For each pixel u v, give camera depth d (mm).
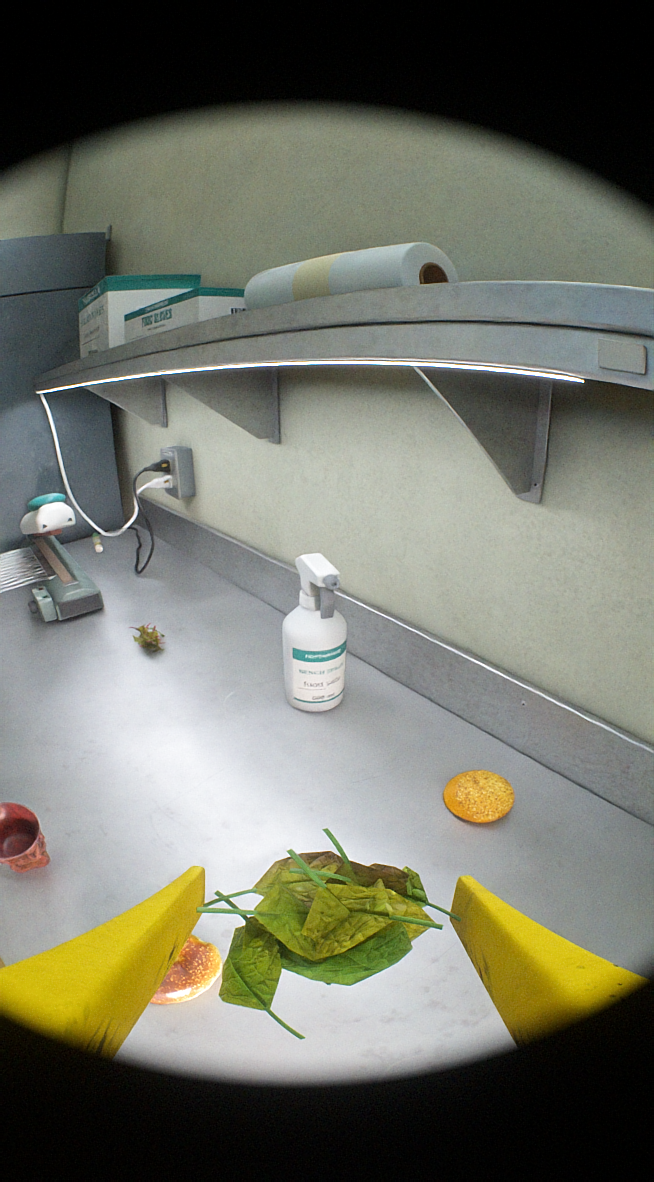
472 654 570
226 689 669
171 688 670
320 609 564
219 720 610
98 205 973
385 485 595
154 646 747
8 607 895
